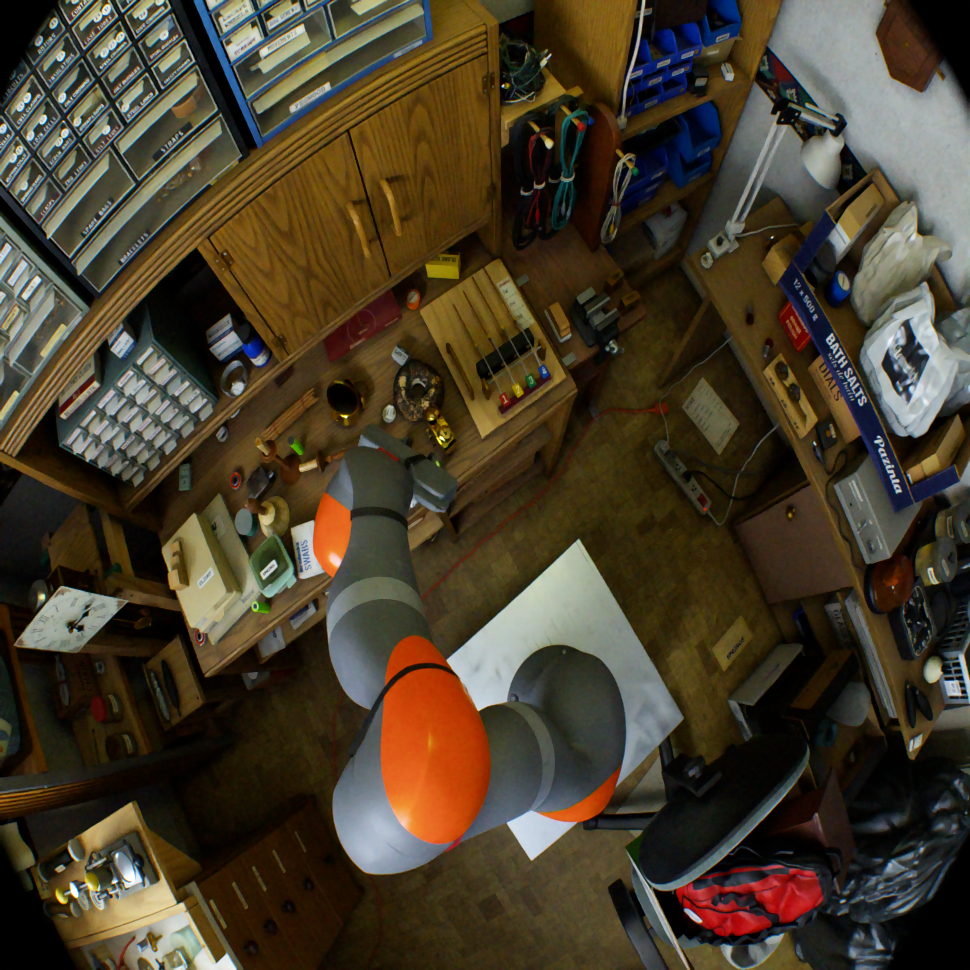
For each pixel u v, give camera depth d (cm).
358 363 125.8
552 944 154.0
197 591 107.3
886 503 98.6
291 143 66.9
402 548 72.5
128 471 98.2
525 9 104.2
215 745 155.1
